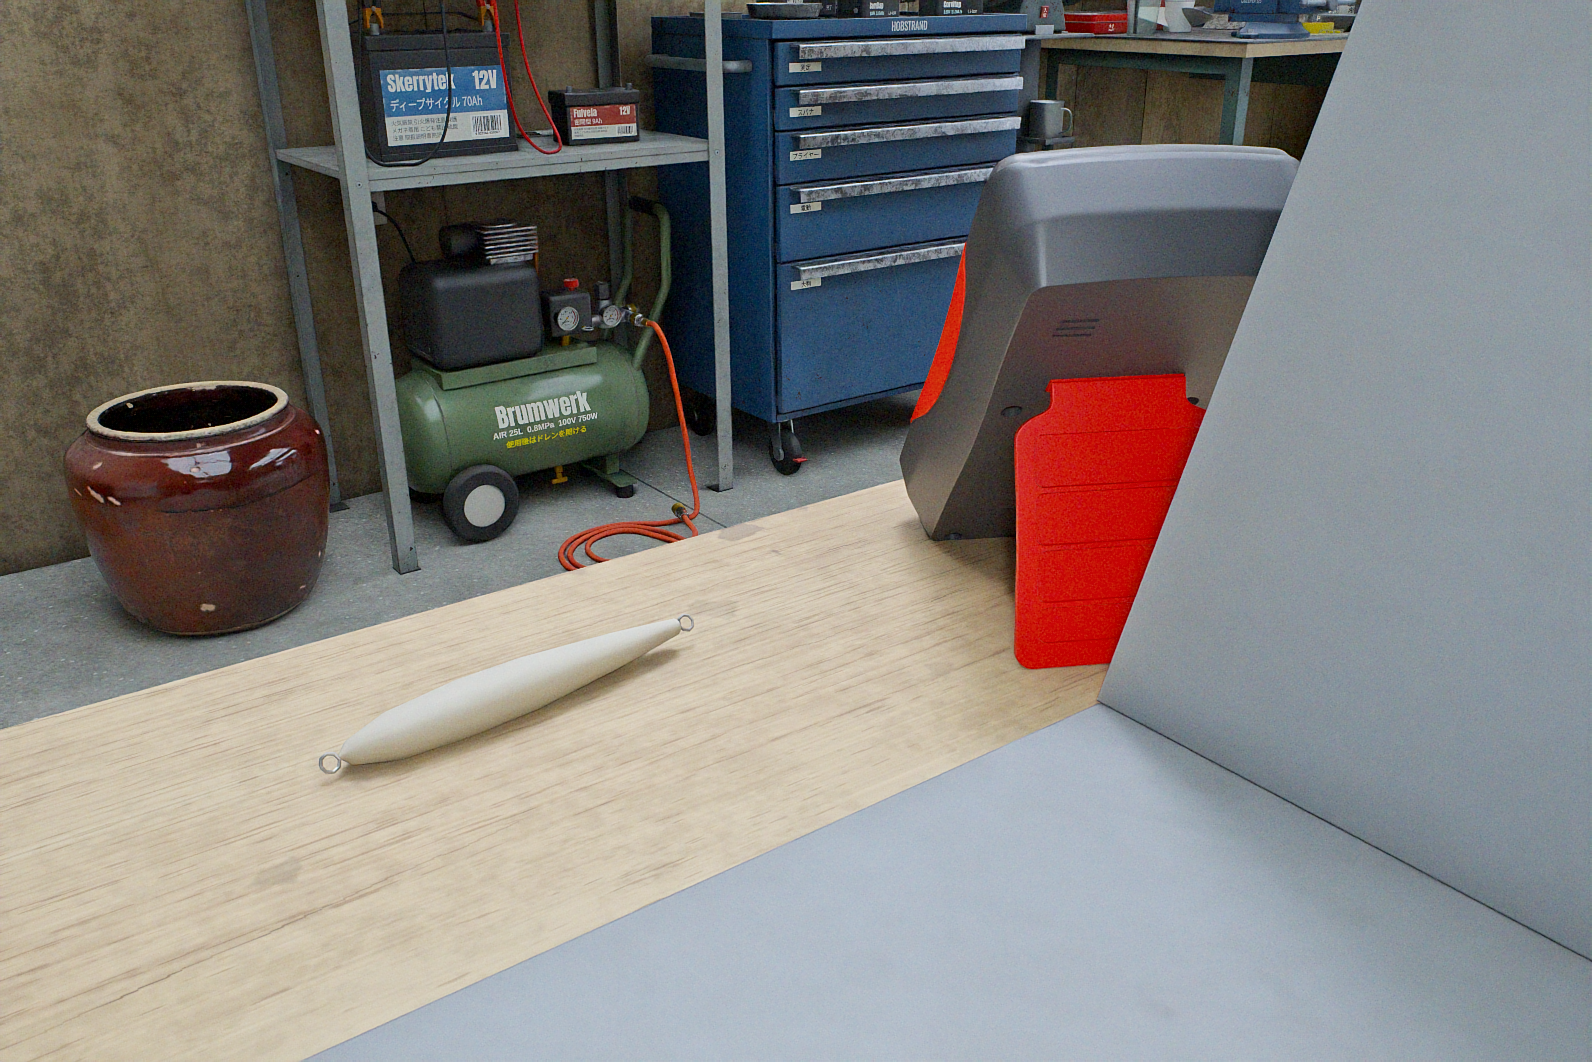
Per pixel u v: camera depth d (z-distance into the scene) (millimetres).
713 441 3049
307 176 2471
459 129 2291
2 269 2225
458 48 2249
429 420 2406
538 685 351
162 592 2058
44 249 2252
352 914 281
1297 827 288
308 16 2386
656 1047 229
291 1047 246
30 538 2380
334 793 323
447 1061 227
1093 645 380
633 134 2488
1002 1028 233
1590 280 220
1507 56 222
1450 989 242
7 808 317
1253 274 334
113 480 1977
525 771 331
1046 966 248
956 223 2843
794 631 402
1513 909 258
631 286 2905
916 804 297
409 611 2235
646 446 3019
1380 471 259
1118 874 273
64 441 2364
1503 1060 226
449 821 312
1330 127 250
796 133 2525
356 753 327
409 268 2433
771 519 485
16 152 2185
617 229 2875
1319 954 251
